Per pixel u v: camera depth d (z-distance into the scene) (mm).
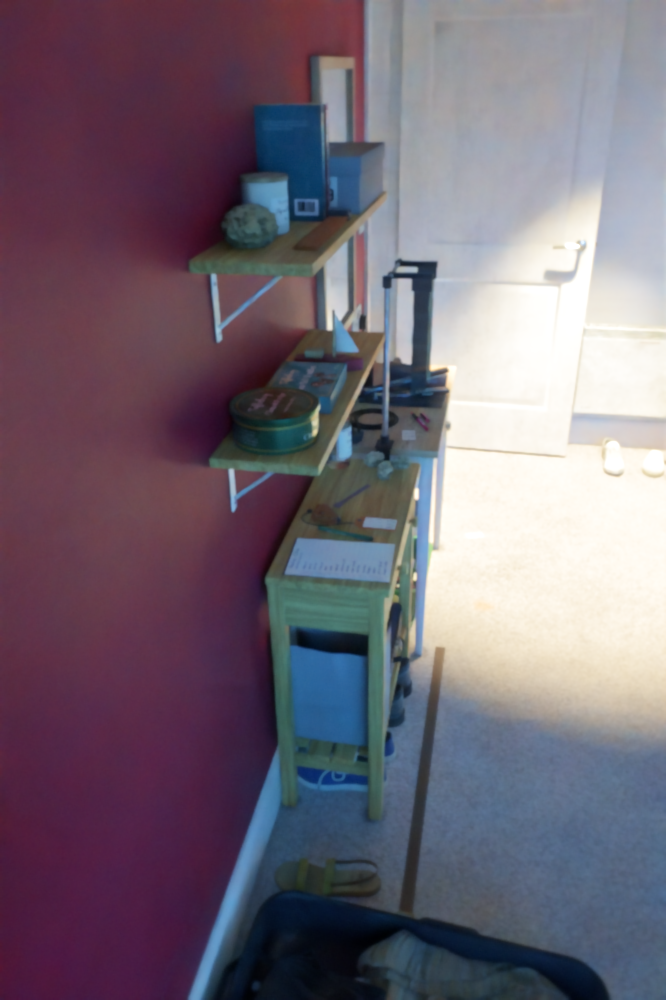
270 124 1432
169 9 1085
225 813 1659
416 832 1998
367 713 1940
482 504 3482
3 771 840
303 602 1750
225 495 1488
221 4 1269
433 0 3102
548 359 3670
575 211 3338
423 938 1665
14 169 774
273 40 1551
